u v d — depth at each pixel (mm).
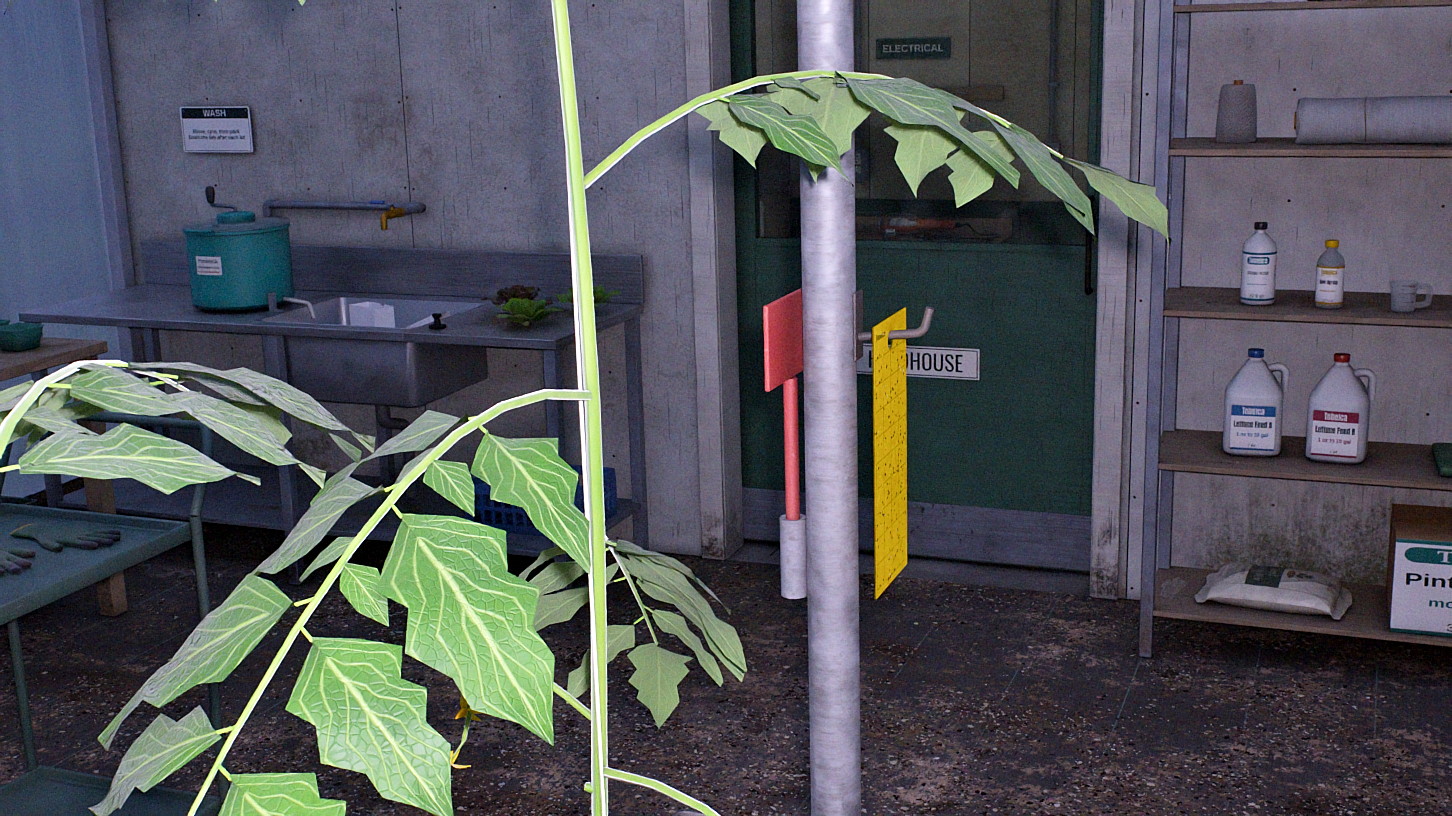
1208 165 4631
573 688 1328
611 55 5217
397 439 893
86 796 3510
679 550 5535
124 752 4136
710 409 5359
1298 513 4759
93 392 713
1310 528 4756
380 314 5210
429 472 825
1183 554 4910
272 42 5666
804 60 1369
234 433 738
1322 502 4727
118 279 6072
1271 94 4528
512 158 5429
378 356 5082
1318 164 4524
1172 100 4626
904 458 1485
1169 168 4258
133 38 5875
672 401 5417
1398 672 4412
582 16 5223
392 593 765
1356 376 4355
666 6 5112
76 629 4998
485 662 766
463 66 5418
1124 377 4854
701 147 5163
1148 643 4544
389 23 5483
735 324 5418
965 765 3939
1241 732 4076
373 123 5593
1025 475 5216
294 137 5722
